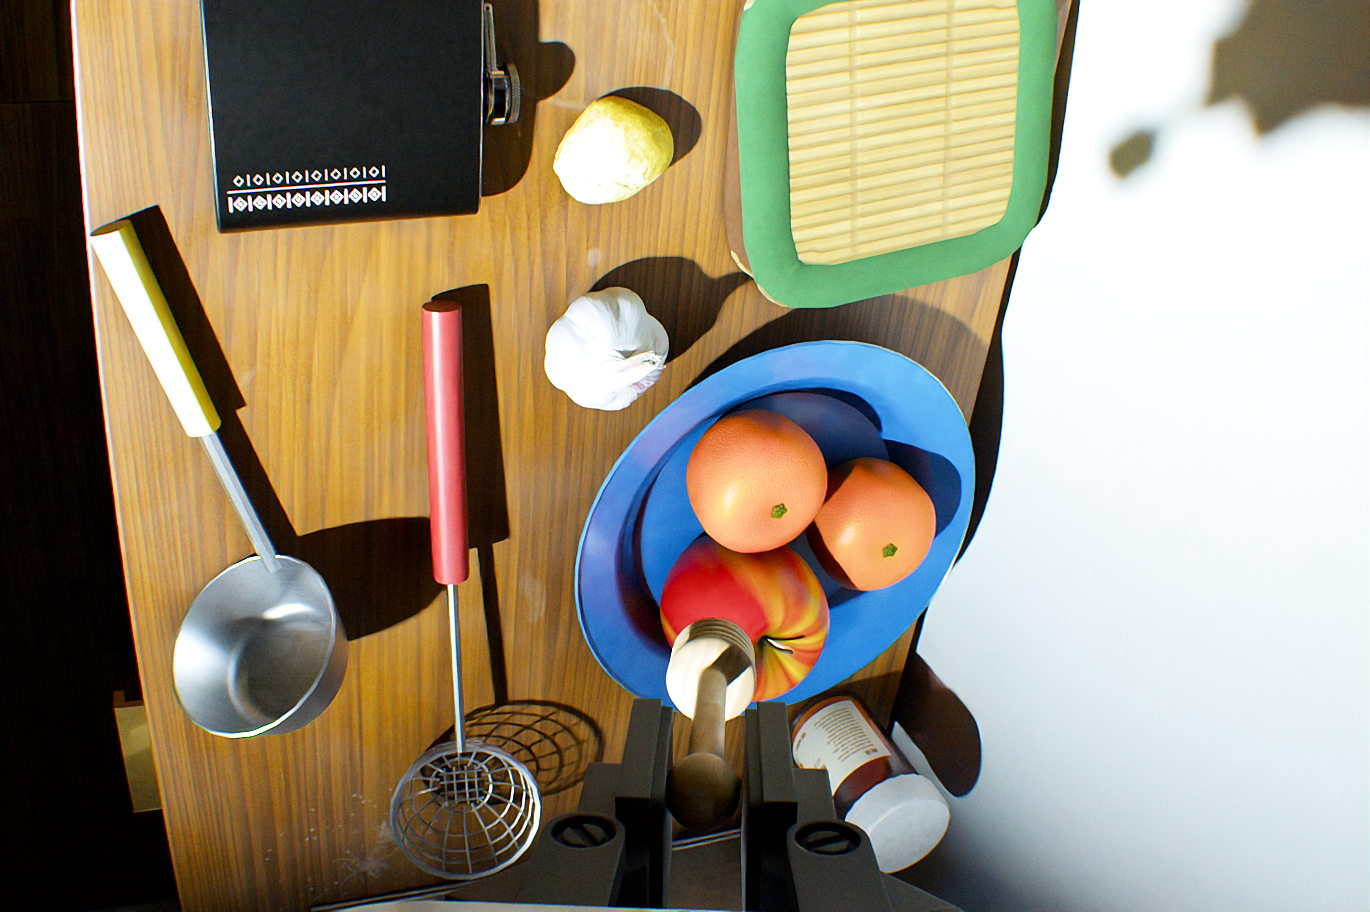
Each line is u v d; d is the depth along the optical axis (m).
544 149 0.449
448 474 0.480
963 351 0.577
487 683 0.569
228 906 0.579
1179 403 0.486
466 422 0.495
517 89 0.410
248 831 0.559
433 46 0.391
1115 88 0.504
